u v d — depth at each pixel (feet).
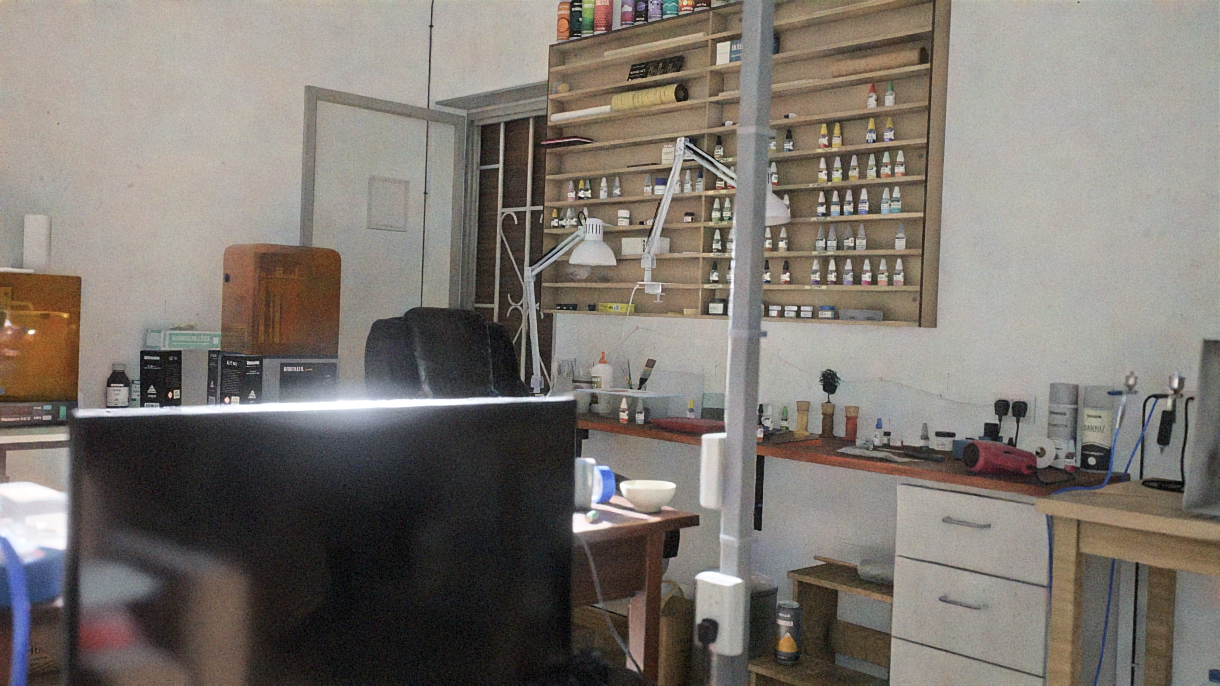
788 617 9.736
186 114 13.589
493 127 16.103
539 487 5.453
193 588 4.282
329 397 13.210
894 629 8.854
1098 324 9.002
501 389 11.375
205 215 13.795
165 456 4.200
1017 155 9.523
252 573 4.444
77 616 3.999
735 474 6.344
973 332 9.786
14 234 12.347
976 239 9.781
